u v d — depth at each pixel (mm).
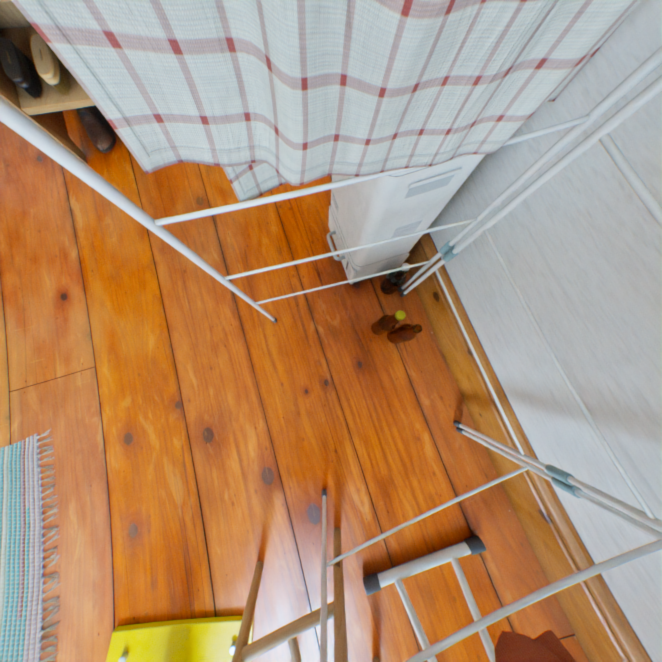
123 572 637
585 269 333
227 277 368
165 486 673
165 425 705
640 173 267
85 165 162
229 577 629
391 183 335
